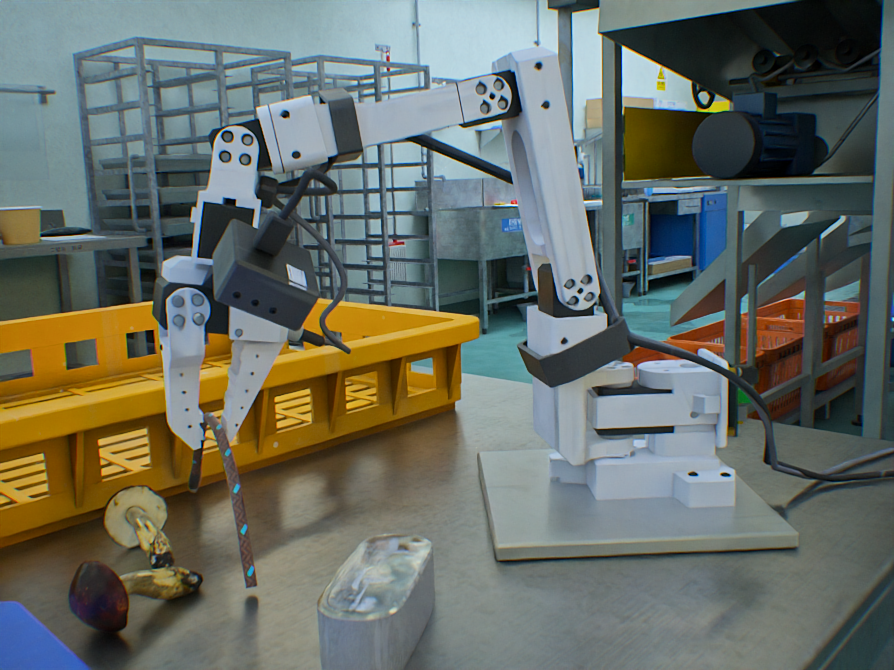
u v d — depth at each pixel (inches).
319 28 214.65
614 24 73.02
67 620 16.40
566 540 18.20
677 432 20.54
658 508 19.74
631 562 17.94
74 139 172.53
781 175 78.51
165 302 17.70
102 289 176.92
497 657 14.59
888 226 64.06
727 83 92.96
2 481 23.90
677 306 108.83
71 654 14.96
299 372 24.31
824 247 119.16
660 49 82.03
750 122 69.86
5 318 165.88
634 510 19.67
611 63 77.12
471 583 17.28
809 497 21.09
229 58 196.74
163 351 18.61
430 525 20.25
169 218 164.98
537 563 18.06
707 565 17.68
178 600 17.03
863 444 24.90
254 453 24.35
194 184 193.05
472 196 258.93
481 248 228.89
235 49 168.12
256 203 17.28
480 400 31.39
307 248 197.21
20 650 15.15
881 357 65.76
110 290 176.07
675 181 75.47
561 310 19.67
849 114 89.81
